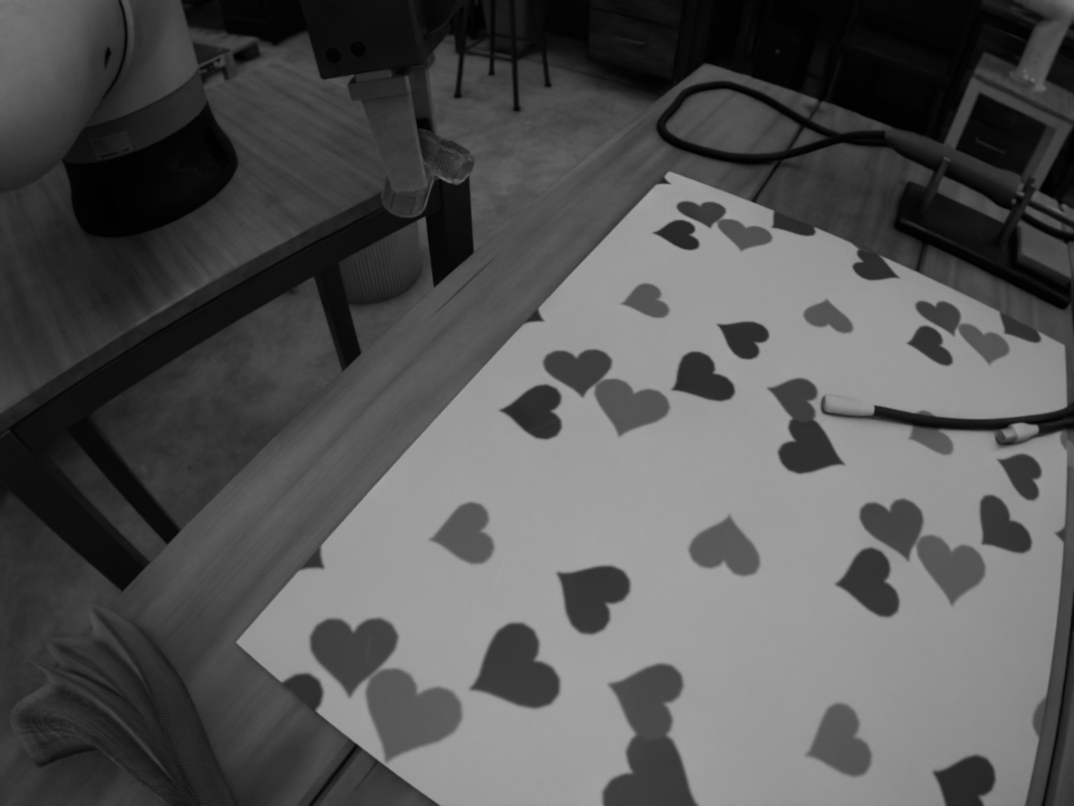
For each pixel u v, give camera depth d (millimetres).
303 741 245
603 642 276
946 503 320
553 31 3019
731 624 281
